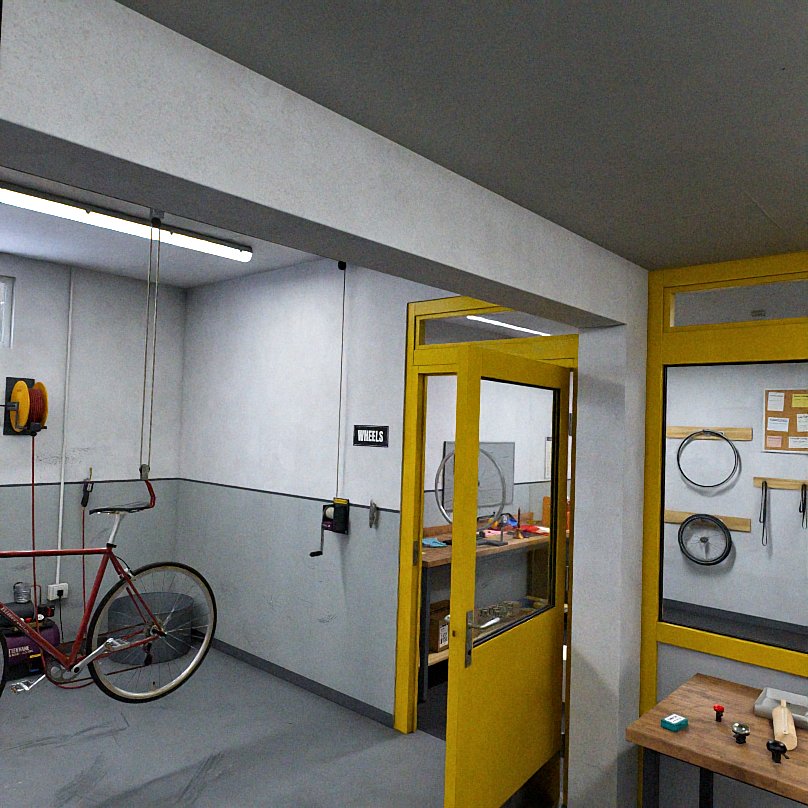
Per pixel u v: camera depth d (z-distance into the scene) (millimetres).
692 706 2325
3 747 3460
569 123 1556
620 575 2736
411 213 1741
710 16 1141
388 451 3942
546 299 2296
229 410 5070
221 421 5136
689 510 6621
